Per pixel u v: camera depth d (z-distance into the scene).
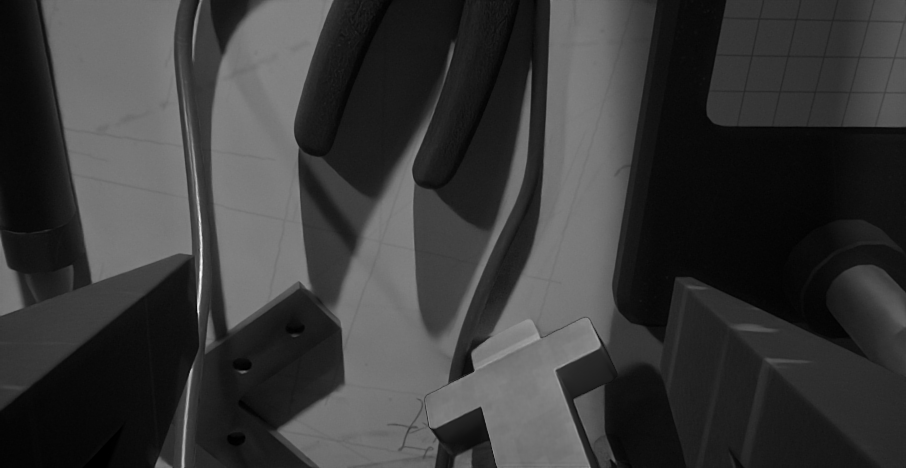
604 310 0.323
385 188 0.292
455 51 0.269
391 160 0.288
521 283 0.314
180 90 0.252
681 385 0.095
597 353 0.294
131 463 0.085
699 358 0.091
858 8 0.270
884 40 0.275
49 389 0.068
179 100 0.252
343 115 0.279
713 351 0.088
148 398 0.087
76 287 0.293
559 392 0.286
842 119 0.285
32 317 0.077
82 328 0.076
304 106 0.266
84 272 0.291
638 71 0.285
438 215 0.298
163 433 0.092
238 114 0.275
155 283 0.087
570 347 0.299
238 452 0.324
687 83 0.274
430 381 0.327
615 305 0.323
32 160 0.254
